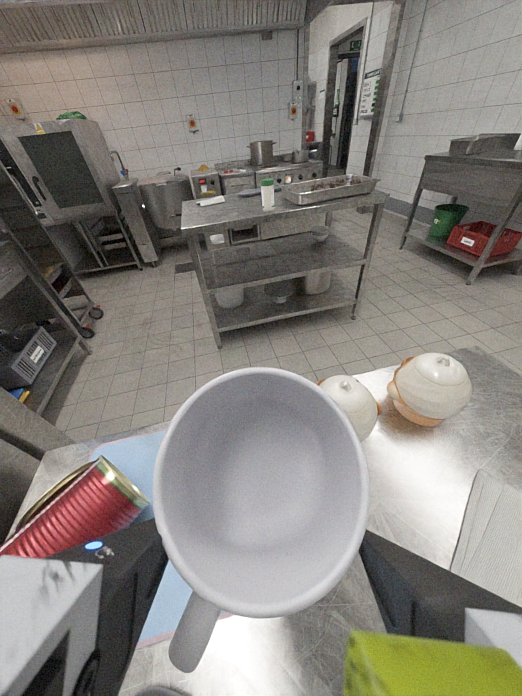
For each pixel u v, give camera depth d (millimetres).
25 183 2295
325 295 1914
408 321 1886
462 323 1811
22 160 2193
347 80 6402
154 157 2995
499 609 59
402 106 3006
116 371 1781
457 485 296
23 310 1837
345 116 6861
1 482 338
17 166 2210
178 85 2652
